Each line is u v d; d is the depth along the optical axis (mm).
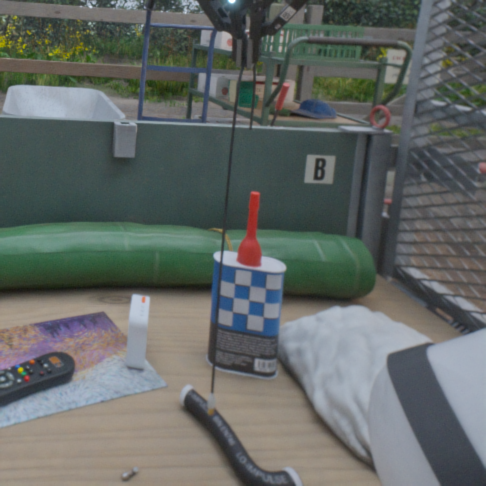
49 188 1231
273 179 1297
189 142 1259
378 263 1365
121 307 1079
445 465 264
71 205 1243
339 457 779
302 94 3926
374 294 1233
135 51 11301
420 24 1252
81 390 845
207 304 1118
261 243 1160
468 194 1122
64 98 3451
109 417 800
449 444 266
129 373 890
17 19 10543
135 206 1263
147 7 2767
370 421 312
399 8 11915
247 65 696
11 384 813
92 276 1105
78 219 1250
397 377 293
